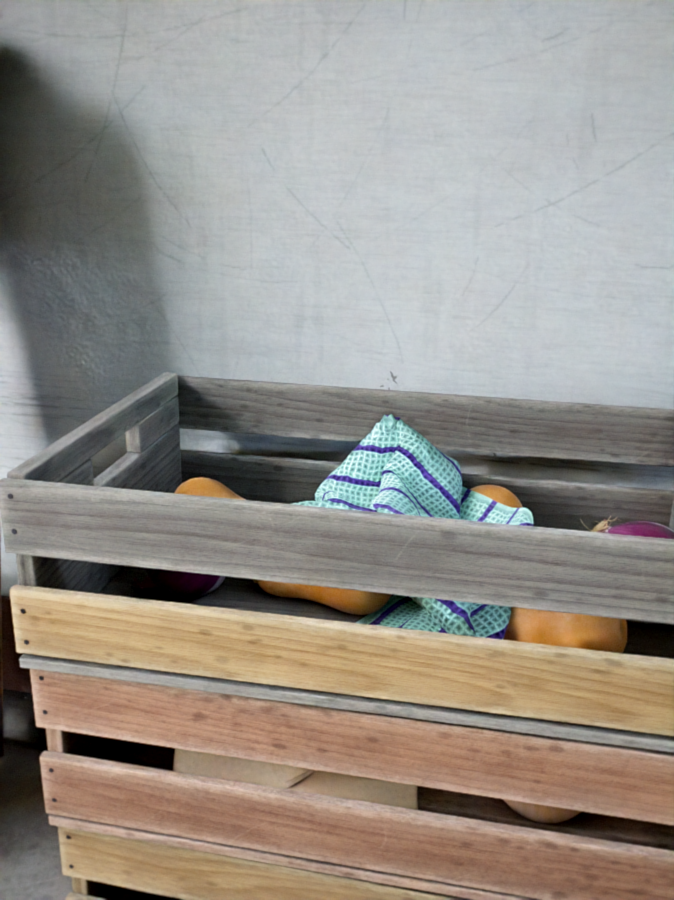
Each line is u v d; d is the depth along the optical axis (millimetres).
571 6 744
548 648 560
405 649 575
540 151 785
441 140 800
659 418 797
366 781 716
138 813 673
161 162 863
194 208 870
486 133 790
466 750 595
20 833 886
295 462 877
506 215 808
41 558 628
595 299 815
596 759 577
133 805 671
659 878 597
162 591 736
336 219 843
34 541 602
